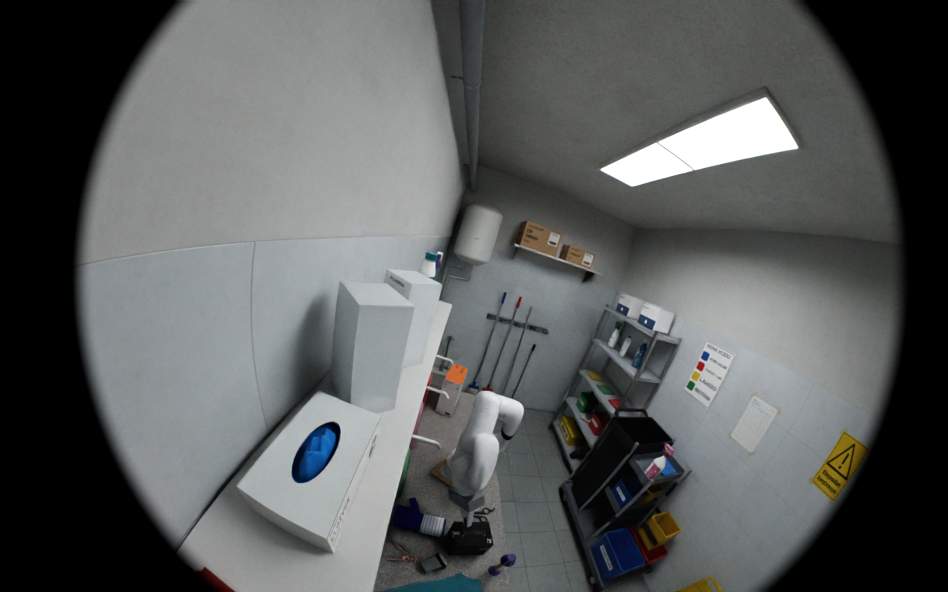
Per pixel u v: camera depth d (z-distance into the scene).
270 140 0.155
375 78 0.278
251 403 0.192
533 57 0.666
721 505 0.580
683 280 1.703
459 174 1.572
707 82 0.402
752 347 0.903
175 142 0.053
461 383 1.180
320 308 0.369
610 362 2.404
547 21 0.467
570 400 2.419
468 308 2.601
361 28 0.180
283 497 0.122
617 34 0.421
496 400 0.656
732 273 1.199
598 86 0.706
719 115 0.468
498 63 0.754
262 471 0.132
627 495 0.993
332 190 0.309
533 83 0.835
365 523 0.176
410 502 0.603
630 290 2.449
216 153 0.098
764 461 0.497
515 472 1.771
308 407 0.262
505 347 2.704
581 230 2.541
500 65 0.765
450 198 1.551
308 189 0.252
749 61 0.224
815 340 0.469
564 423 2.336
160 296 0.069
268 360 0.233
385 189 0.512
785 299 0.731
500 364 2.736
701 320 1.406
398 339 0.381
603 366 2.454
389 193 0.544
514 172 2.269
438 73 0.499
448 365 2.635
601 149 1.212
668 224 1.924
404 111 0.434
